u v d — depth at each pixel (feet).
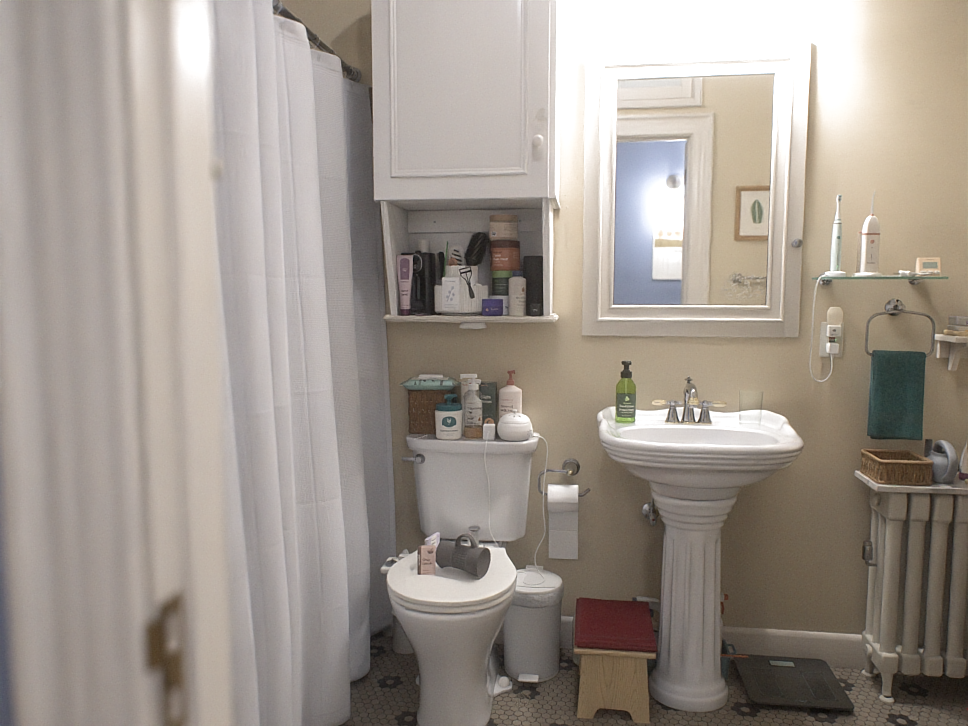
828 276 7.454
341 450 7.388
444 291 7.728
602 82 7.806
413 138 7.223
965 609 7.273
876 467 7.287
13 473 1.931
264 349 5.389
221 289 4.786
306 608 6.613
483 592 6.494
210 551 2.216
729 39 7.678
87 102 1.845
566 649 8.489
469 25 7.043
